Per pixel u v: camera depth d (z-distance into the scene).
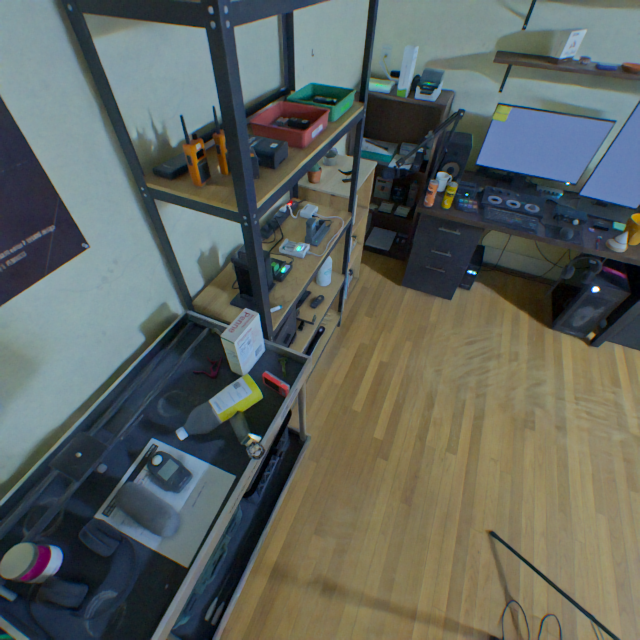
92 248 0.868
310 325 1.790
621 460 1.827
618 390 2.114
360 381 2.111
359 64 2.141
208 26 0.556
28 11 0.606
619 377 2.178
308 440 1.604
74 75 0.705
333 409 1.982
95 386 1.022
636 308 2.026
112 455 0.925
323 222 1.619
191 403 1.033
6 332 0.744
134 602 0.725
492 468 1.783
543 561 1.521
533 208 2.025
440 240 2.254
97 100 0.763
